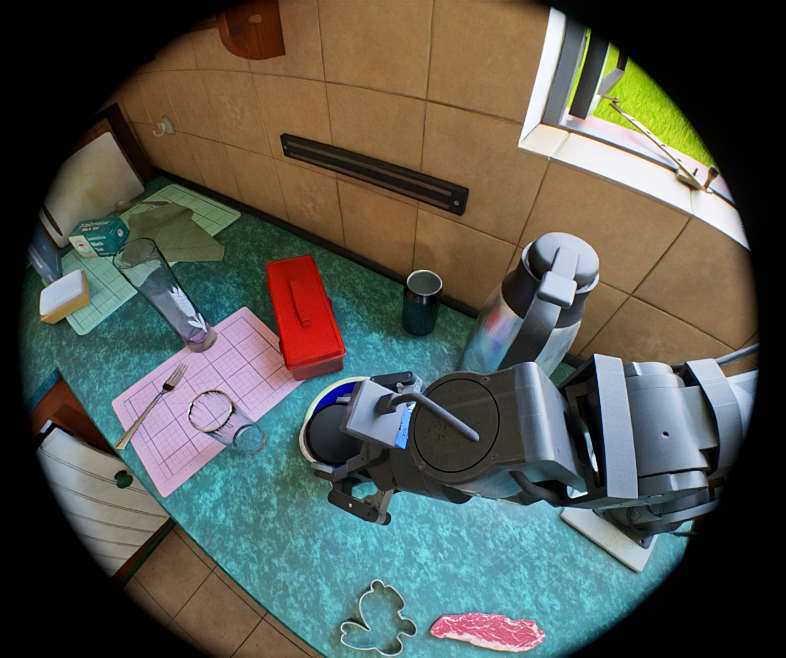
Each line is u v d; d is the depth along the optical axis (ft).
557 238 1.029
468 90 1.163
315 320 1.767
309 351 1.646
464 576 1.264
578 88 1.287
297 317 1.772
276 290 1.881
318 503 1.436
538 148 1.221
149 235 2.554
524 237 1.500
